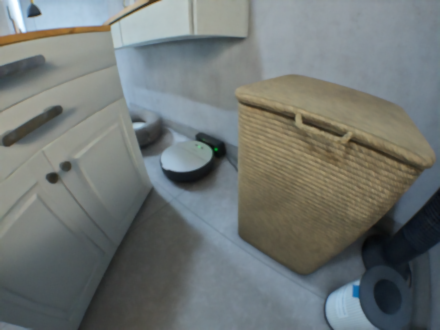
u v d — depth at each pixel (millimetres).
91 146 474
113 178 595
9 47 176
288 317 437
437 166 404
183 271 572
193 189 911
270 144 353
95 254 489
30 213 274
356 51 450
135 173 743
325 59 534
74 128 399
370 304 281
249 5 584
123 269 551
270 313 453
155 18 523
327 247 389
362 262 557
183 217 769
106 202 560
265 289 521
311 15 475
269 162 380
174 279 545
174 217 767
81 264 420
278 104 292
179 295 500
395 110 336
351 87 523
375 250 560
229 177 988
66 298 336
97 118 484
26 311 206
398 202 564
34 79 254
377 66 428
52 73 296
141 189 811
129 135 672
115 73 525
